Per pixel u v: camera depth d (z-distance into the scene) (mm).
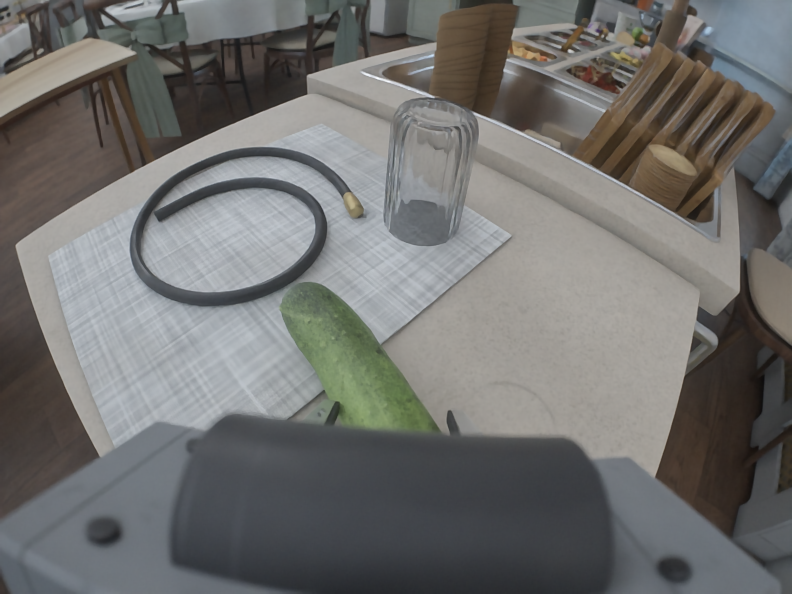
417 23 3159
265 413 206
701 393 1106
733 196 409
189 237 293
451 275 286
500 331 259
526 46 764
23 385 913
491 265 300
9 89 698
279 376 222
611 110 463
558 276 299
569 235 334
